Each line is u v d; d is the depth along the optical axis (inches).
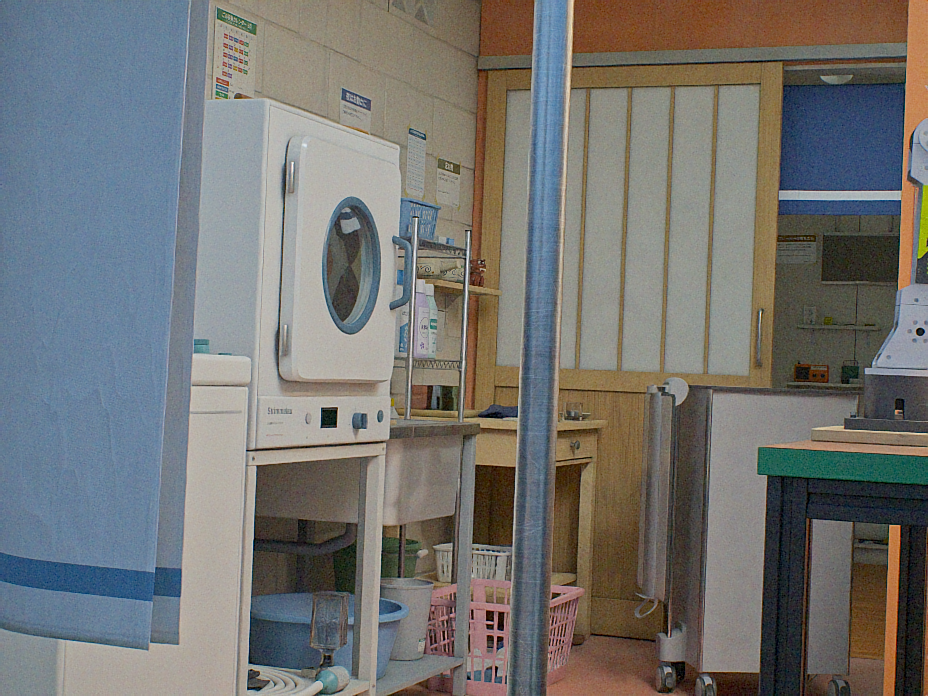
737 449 178.88
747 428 179.03
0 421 70.14
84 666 102.70
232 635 120.25
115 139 67.54
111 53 67.75
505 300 228.66
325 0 186.24
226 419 118.37
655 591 183.07
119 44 67.64
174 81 66.92
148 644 66.45
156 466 66.66
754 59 216.11
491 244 229.07
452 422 176.02
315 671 156.47
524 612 60.90
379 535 147.75
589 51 226.20
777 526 75.90
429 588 172.70
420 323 190.14
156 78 67.14
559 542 224.75
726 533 178.65
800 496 75.54
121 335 67.22
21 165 69.50
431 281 202.88
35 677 100.82
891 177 216.67
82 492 67.54
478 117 231.86
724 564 178.59
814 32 215.14
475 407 229.26
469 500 175.06
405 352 186.33
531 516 60.92
